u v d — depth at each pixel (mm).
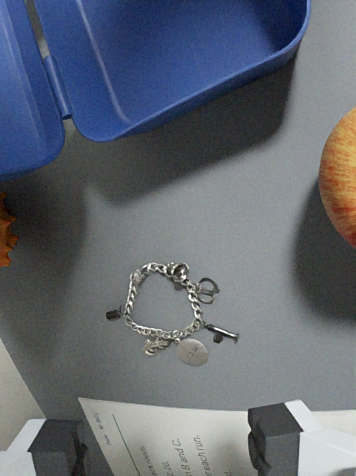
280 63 147
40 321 298
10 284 305
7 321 324
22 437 68
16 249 289
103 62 205
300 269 187
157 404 260
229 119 185
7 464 57
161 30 184
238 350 216
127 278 241
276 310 199
